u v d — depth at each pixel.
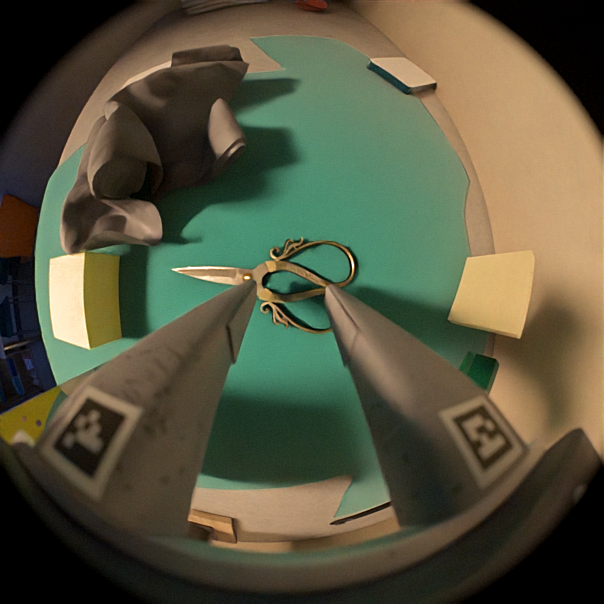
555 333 0.078
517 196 0.103
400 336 0.056
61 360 0.104
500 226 0.141
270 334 0.132
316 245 0.130
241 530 0.155
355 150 0.127
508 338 0.148
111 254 0.110
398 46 0.114
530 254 0.072
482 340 0.160
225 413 0.133
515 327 0.075
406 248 0.138
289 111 0.117
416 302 0.143
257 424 0.137
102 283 0.094
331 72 0.114
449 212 0.140
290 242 0.128
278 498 0.151
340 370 0.140
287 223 0.127
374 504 0.170
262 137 0.118
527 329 0.118
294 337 0.134
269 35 0.095
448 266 0.144
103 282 0.095
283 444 0.141
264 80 0.109
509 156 0.089
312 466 0.147
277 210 0.125
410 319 0.143
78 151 0.082
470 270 0.137
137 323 0.119
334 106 0.121
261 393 0.135
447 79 0.097
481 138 0.114
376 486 0.164
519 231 0.115
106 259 0.096
